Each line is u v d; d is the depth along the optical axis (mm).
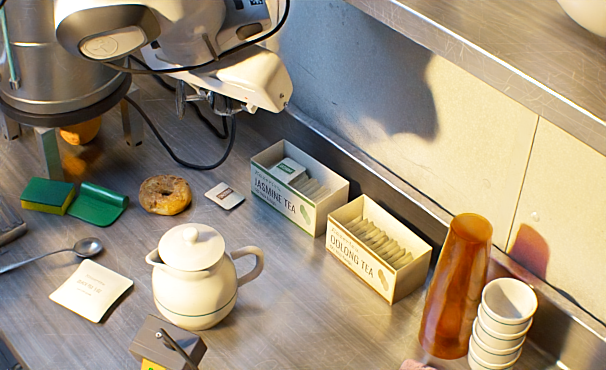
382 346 1226
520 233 1206
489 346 1118
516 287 1125
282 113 1483
